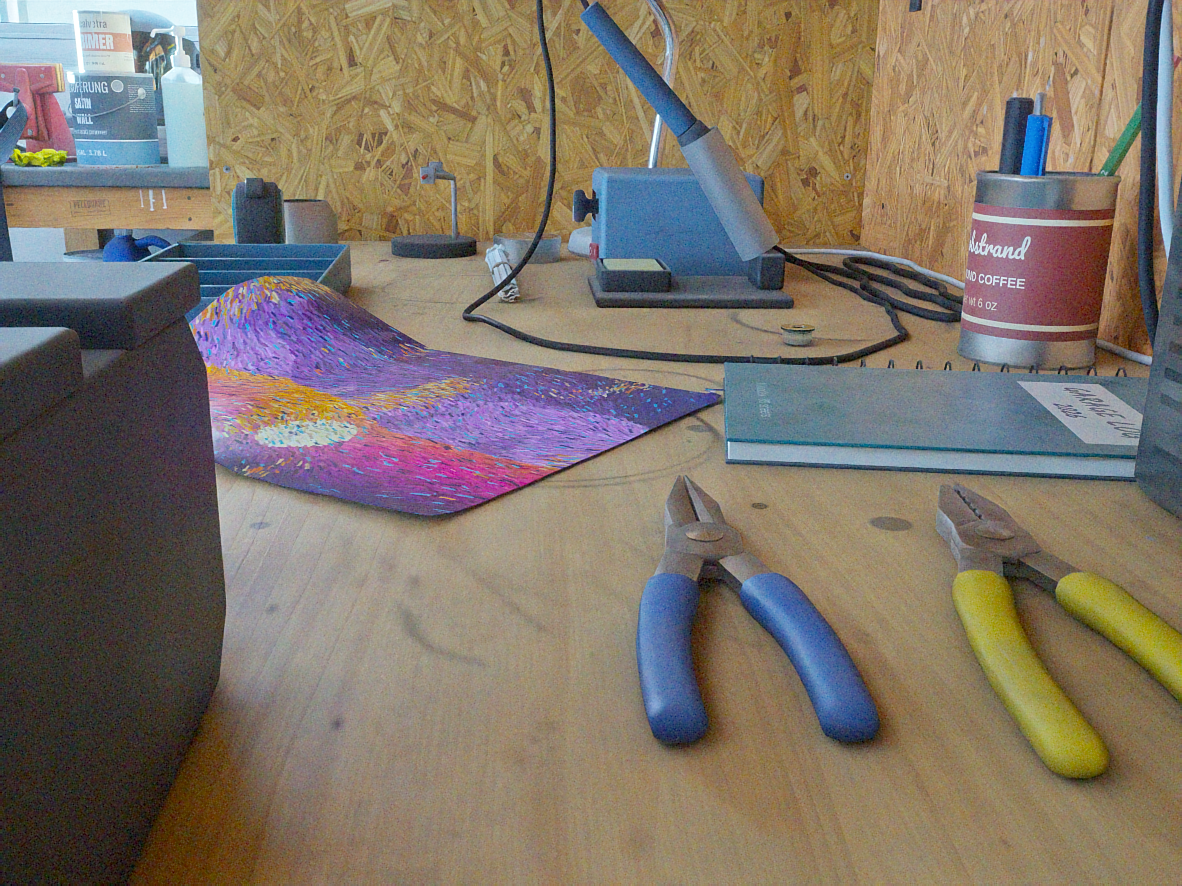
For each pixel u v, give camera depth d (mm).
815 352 660
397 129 1149
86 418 180
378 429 485
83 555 177
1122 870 210
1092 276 613
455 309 784
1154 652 277
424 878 205
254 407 513
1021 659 268
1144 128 399
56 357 167
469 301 817
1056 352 620
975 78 900
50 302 201
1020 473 438
